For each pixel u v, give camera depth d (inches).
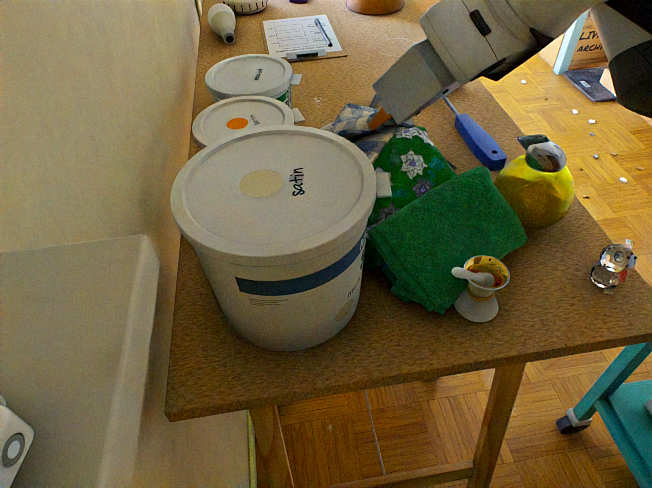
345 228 13.90
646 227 62.98
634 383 39.19
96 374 4.67
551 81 91.96
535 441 43.86
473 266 18.23
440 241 19.11
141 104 22.81
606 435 44.02
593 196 67.75
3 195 10.54
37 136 12.41
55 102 13.72
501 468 42.30
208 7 44.62
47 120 13.08
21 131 11.66
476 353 17.72
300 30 39.62
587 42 92.91
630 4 13.50
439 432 44.76
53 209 12.72
